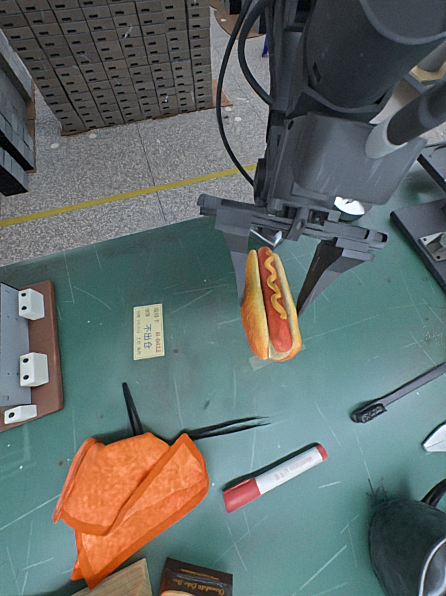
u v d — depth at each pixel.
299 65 0.126
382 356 0.319
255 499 0.254
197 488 0.246
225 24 2.301
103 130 1.638
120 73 1.420
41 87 1.365
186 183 1.458
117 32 1.266
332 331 0.331
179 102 1.661
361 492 0.259
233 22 2.323
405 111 0.062
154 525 0.241
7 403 0.243
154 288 0.350
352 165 0.087
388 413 0.291
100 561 0.224
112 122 1.639
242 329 0.329
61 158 1.519
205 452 0.270
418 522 0.201
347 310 0.344
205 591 0.196
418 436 0.282
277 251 0.381
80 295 0.342
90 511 0.234
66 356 0.308
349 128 0.079
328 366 0.312
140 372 0.303
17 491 0.252
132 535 0.238
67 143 1.576
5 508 0.246
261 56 2.090
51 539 0.237
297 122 0.145
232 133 1.661
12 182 1.321
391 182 0.090
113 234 1.295
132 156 1.543
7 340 0.268
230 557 0.236
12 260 1.215
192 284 0.354
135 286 0.350
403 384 0.305
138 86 1.507
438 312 0.346
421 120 0.059
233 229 0.163
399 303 0.350
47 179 1.443
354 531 0.246
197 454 0.248
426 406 0.295
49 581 0.226
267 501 0.254
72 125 1.577
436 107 0.055
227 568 0.232
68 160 1.513
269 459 0.269
